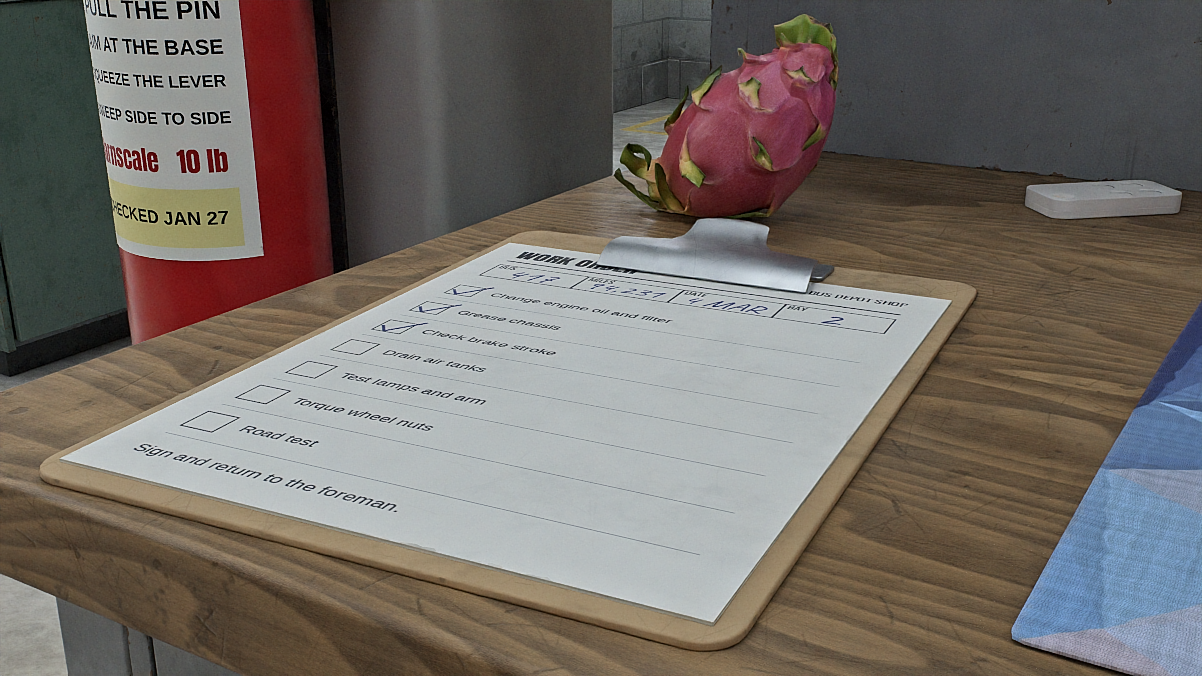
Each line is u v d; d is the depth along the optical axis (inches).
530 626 12.40
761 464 15.44
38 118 110.74
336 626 12.97
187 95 28.07
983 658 11.89
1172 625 12.27
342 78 32.22
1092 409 17.46
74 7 111.82
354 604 12.84
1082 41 29.85
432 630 12.37
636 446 15.94
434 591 13.02
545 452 15.78
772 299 21.53
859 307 21.11
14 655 74.66
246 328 20.69
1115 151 30.16
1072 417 17.20
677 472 15.24
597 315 20.75
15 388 18.27
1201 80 28.79
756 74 25.39
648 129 231.40
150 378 18.62
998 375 18.66
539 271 23.10
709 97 25.85
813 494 14.79
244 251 29.49
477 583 12.93
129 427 16.54
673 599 12.55
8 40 107.19
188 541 14.06
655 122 237.94
